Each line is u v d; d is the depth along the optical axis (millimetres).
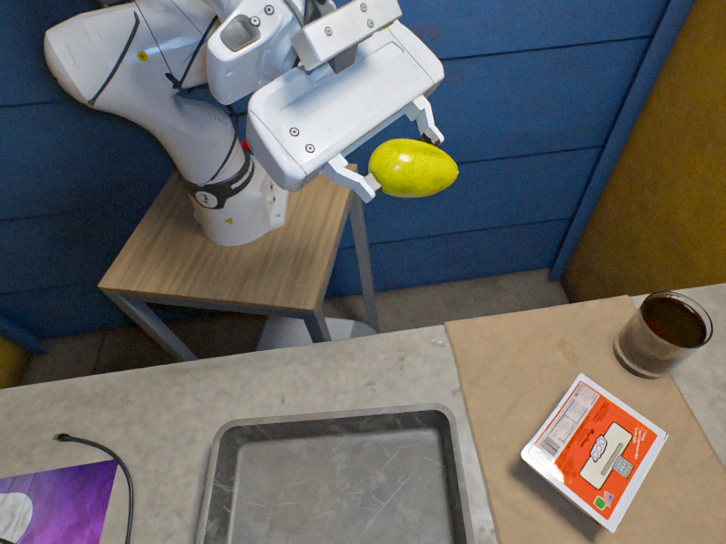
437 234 1485
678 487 517
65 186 1104
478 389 597
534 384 598
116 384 623
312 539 496
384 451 551
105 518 522
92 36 510
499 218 1464
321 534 499
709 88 899
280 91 338
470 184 1317
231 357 642
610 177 1291
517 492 519
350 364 628
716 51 872
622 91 1113
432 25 904
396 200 1327
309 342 1336
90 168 1072
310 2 330
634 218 1204
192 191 721
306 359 635
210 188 707
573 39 973
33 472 557
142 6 531
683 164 996
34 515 527
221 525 495
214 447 517
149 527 514
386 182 370
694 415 565
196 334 1656
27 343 1559
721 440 547
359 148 1141
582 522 498
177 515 520
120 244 1308
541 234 1583
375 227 1412
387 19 331
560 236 1609
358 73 379
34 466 561
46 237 1244
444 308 1683
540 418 570
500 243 1592
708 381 593
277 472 541
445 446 539
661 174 1072
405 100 390
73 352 1630
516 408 579
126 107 566
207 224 790
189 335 1654
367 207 1334
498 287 1731
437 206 1374
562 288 1718
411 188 376
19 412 605
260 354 643
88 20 514
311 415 535
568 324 651
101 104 553
